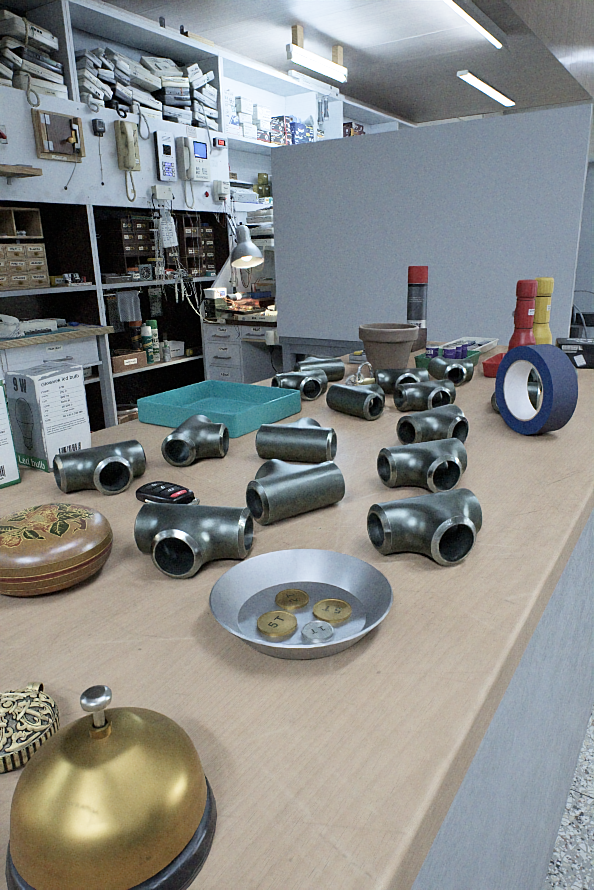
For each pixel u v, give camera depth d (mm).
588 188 3045
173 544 522
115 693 358
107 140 2757
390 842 264
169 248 3270
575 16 4215
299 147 2391
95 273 2805
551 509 591
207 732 327
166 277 3192
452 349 1229
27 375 699
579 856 1182
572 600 879
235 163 3835
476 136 2027
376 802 283
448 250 2176
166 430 887
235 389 1029
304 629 403
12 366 2094
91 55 2648
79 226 2772
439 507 496
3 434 670
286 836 268
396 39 3550
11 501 643
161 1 2933
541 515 578
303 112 4113
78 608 445
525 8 3298
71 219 2789
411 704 343
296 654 370
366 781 294
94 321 2887
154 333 3253
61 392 721
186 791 250
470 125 2029
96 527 478
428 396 922
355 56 3843
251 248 3232
